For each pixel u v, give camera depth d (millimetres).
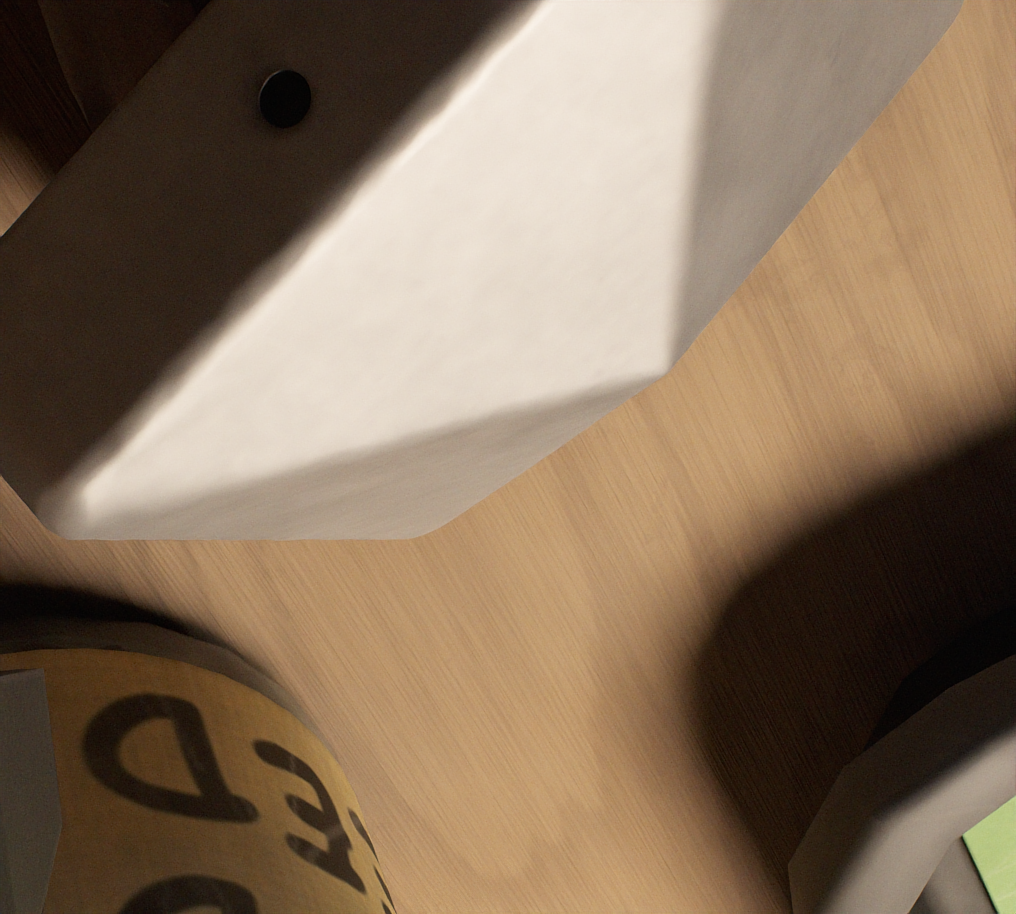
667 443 358
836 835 364
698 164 251
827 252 344
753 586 378
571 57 233
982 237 348
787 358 353
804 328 351
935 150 338
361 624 365
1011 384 365
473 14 229
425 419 261
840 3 263
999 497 378
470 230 244
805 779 405
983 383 364
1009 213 347
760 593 379
